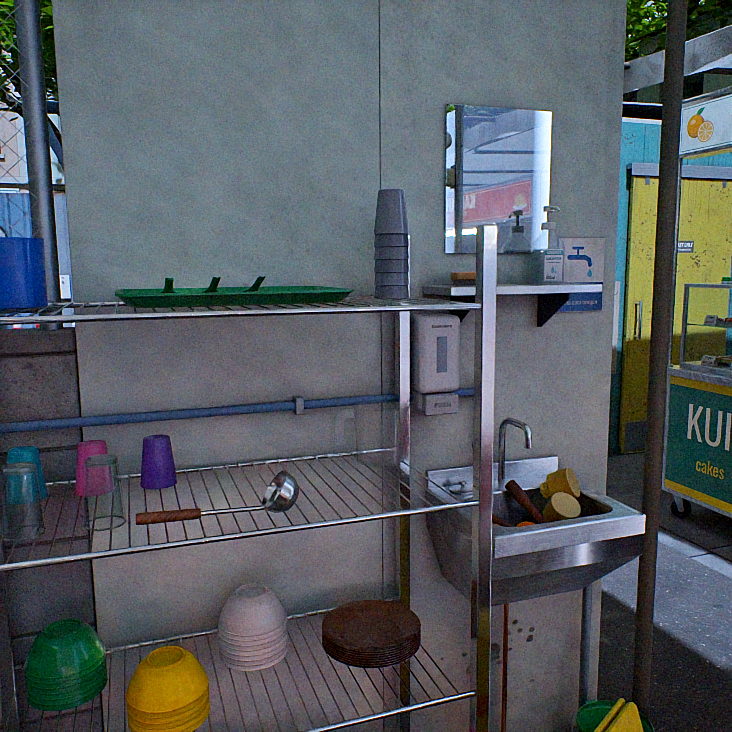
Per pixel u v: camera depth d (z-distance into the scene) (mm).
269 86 1527
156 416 1511
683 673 2404
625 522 1572
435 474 1783
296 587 1713
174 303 1157
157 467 1394
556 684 2034
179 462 1573
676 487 3795
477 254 1264
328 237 1619
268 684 1723
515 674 1978
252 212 1552
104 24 1402
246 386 1602
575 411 1924
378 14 1588
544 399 1883
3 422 1441
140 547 1113
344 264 1641
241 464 1584
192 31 1459
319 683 1770
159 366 1530
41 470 1345
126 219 1466
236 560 1651
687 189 5028
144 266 1491
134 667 1603
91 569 1547
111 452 1520
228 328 1569
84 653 1348
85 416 1492
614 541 1572
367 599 1784
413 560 1814
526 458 1890
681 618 2776
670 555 3375
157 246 1494
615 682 2356
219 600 1650
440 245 1718
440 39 1645
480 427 1292
